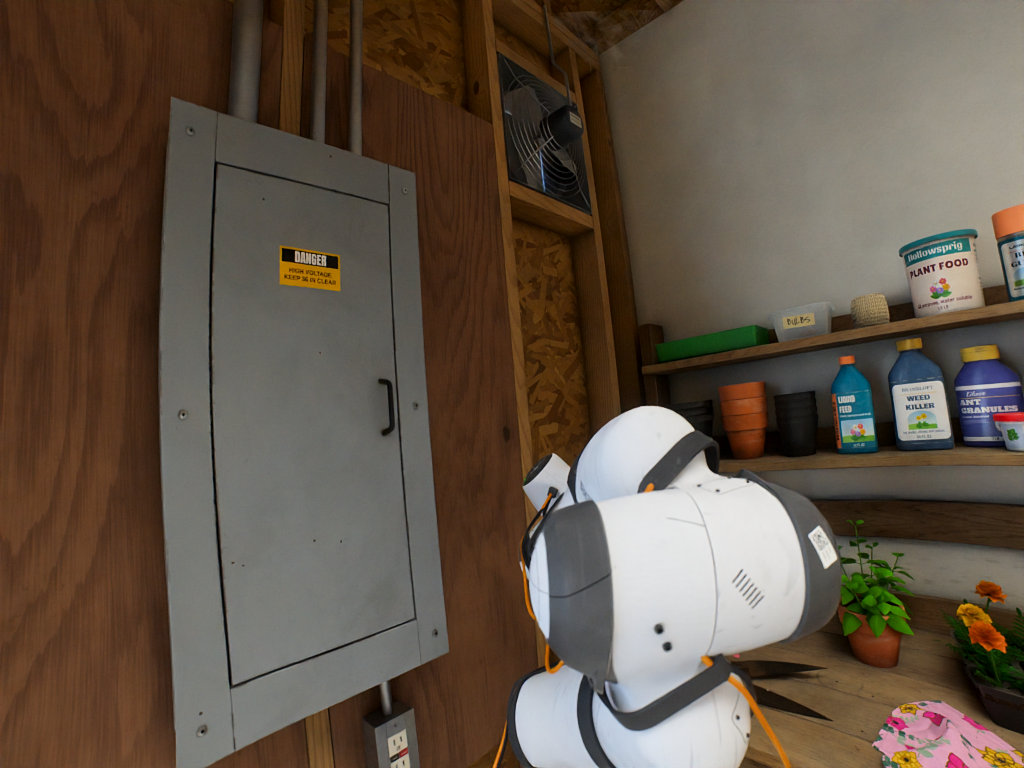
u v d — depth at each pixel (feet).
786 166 3.784
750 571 0.865
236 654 1.609
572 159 4.644
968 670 2.297
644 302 4.820
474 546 2.954
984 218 2.868
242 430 1.757
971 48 2.927
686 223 4.480
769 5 3.830
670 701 0.896
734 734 0.895
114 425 1.680
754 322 4.017
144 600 1.671
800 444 3.312
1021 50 2.783
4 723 1.394
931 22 3.066
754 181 3.991
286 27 2.410
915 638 2.927
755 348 3.483
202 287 1.707
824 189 3.570
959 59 2.964
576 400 4.412
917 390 2.774
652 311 4.755
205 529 1.607
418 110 3.071
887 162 3.244
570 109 3.882
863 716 2.292
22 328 1.518
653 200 4.735
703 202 4.349
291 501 1.861
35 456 1.502
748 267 4.052
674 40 4.508
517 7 4.137
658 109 4.667
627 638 0.870
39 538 1.484
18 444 1.477
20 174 1.564
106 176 1.747
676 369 4.033
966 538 2.853
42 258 1.578
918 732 2.151
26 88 1.608
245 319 1.817
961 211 2.947
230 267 1.792
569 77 4.693
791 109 3.734
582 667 0.919
